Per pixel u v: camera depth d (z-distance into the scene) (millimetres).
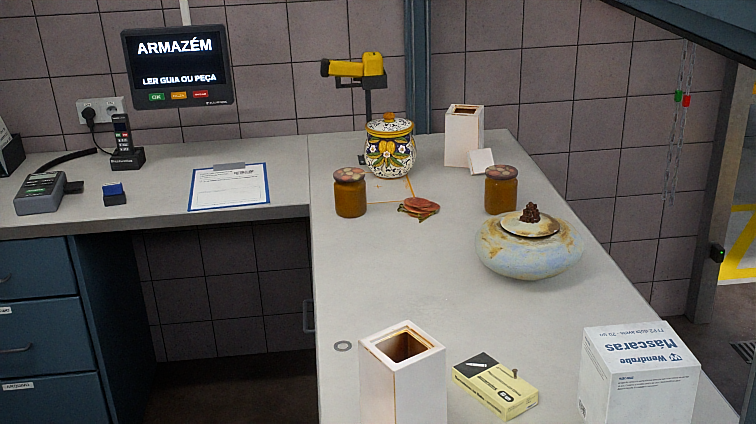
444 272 1724
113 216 2070
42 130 2539
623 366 1122
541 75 2641
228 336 2970
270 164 2385
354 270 1748
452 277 1702
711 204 2873
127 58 2174
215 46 2184
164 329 2926
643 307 1562
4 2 2353
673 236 2988
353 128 2653
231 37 2473
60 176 2215
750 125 5261
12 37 2400
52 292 2141
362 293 1653
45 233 2055
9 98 2482
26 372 2246
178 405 2745
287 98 2581
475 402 1310
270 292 2904
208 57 2195
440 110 2658
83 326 2199
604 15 2572
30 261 2092
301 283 2901
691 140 2813
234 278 2861
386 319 1556
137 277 2768
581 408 1259
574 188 2848
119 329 2478
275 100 2579
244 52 2498
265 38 2486
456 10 2512
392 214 2016
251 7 2438
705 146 2830
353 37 2515
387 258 1794
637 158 2822
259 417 2669
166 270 2816
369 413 1233
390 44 2538
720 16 547
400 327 1228
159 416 2693
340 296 1645
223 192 2182
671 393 1138
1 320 2162
